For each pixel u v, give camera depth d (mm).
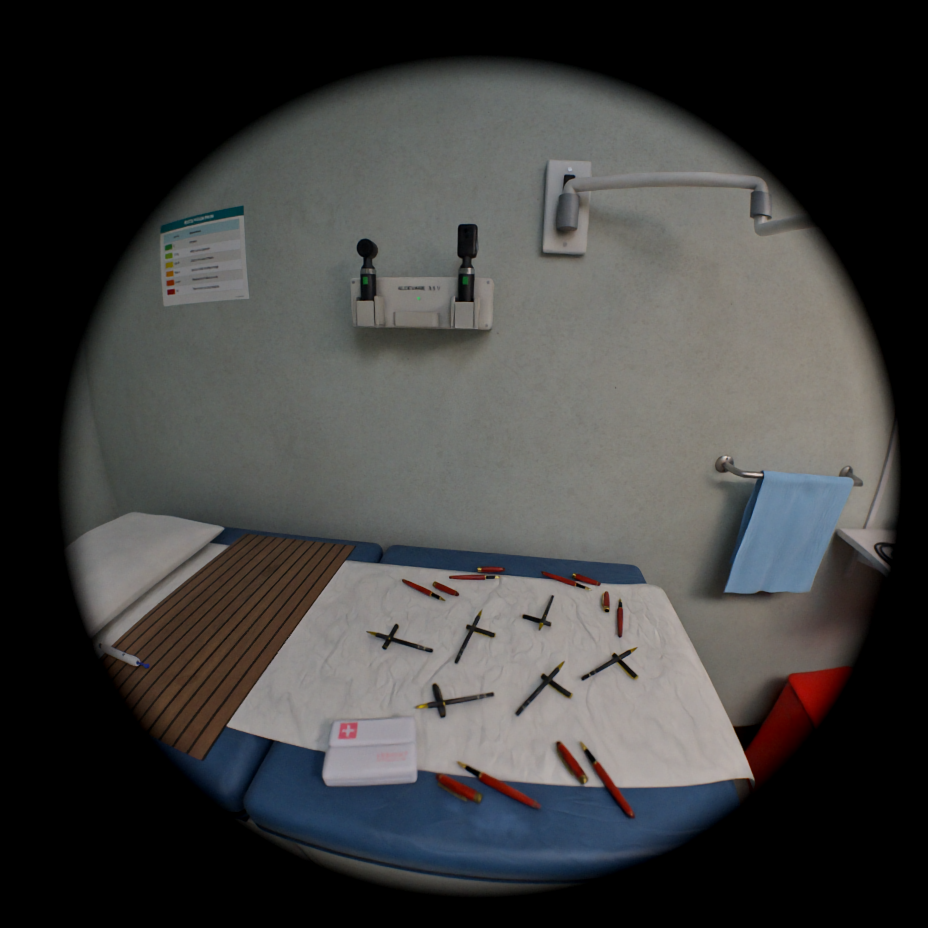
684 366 783
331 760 430
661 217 681
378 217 735
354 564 887
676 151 628
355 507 997
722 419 814
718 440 832
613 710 544
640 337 772
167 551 766
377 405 887
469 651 654
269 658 607
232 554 892
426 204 719
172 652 588
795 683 959
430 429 895
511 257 742
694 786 422
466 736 503
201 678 548
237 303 828
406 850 362
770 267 685
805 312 706
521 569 894
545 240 705
